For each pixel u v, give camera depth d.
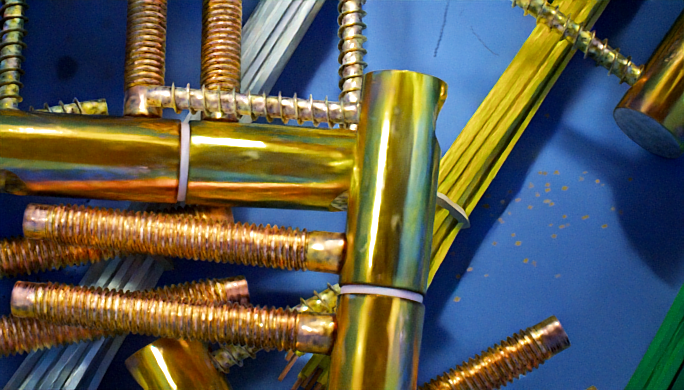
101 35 0.405
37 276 0.389
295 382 0.381
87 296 0.356
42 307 0.358
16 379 0.373
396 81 0.353
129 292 0.358
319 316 0.350
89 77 0.402
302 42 0.403
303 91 0.400
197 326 0.352
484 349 0.382
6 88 0.373
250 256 0.354
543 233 0.389
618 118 0.383
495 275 0.387
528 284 0.386
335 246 0.352
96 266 0.379
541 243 0.388
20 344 0.363
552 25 0.385
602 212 0.390
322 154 0.365
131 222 0.359
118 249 0.362
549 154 0.394
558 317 0.383
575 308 0.384
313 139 0.367
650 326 0.382
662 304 0.384
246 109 0.363
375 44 0.403
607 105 0.397
